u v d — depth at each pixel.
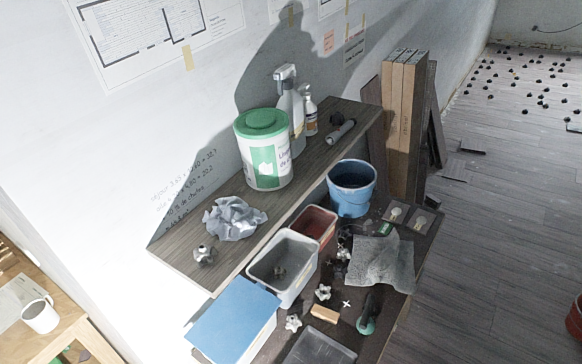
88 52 0.606
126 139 0.720
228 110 0.949
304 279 1.248
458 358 1.785
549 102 3.655
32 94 0.557
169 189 0.859
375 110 1.277
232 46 0.889
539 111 3.536
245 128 0.892
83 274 0.732
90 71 0.620
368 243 1.410
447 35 2.828
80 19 0.580
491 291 2.056
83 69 0.609
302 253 1.363
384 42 1.742
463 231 2.423
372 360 1.062
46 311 1.156
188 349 1.135
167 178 0.843
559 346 1.788
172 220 0.899
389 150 2.076
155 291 0.926
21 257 1.470
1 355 1.138
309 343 1.116
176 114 0.807
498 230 2.403
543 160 2.937
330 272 1.322
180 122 0.824
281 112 0.936
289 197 0.948
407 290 1.228
